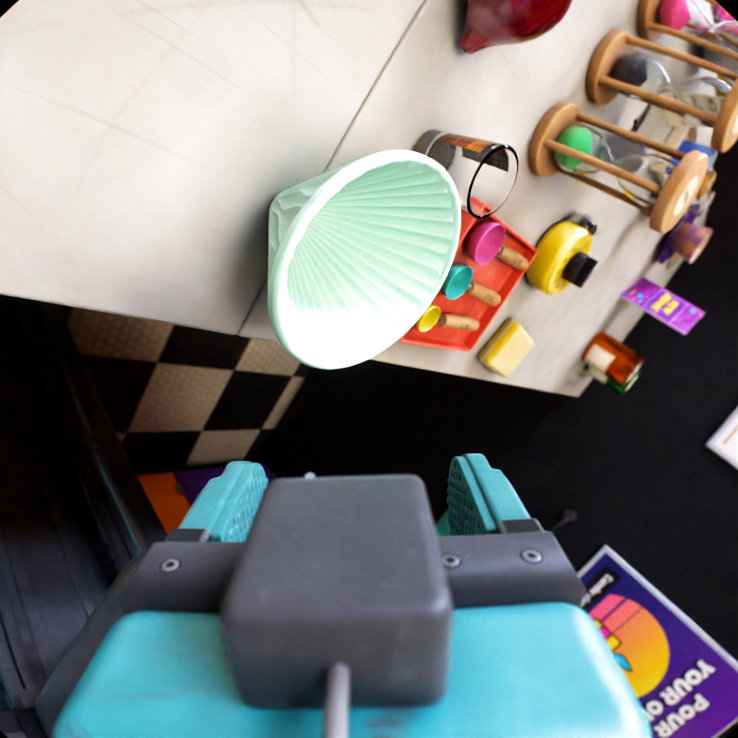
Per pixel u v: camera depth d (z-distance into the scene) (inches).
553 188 17.29
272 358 67.30
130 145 7.15
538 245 19.04
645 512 45.09
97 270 8.12
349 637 2.17
